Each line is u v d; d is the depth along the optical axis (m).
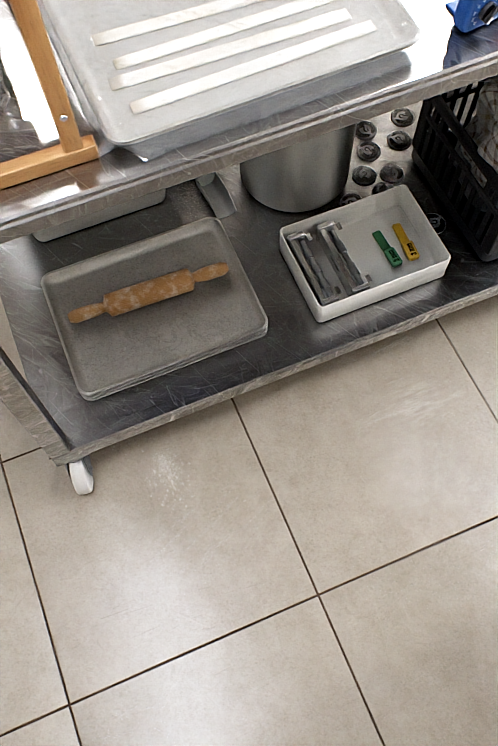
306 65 0.891
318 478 1.578
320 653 1.433
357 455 1.598
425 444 1.605
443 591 1.477
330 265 1.585
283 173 1.525
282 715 1.389
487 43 0.906
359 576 1.493
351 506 1.551
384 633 1.446
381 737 1.372
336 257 1.534
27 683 1.420
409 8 0.933
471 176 1.484
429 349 1.700
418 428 1.621
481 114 1.462
